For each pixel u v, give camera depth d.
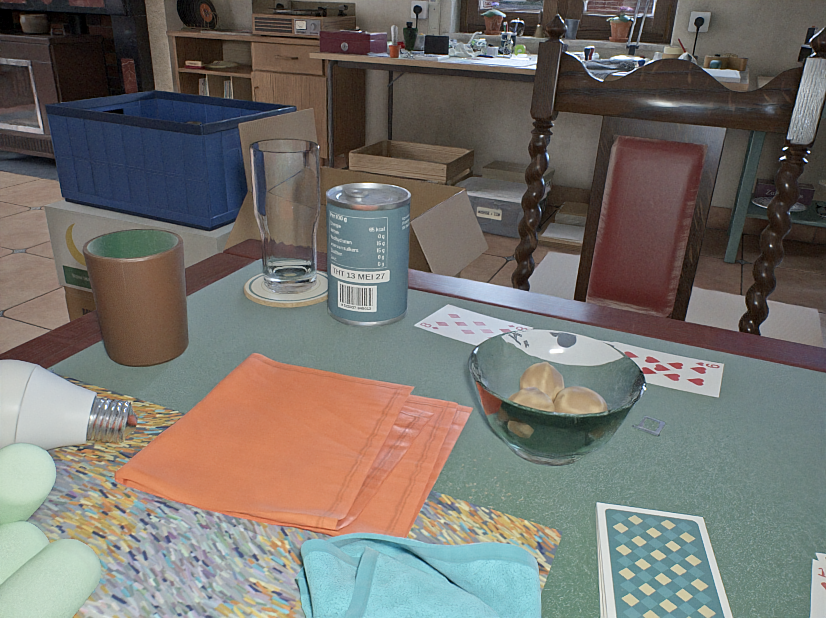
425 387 0.516
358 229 0.569
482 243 1.620
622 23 3.220
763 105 0.920
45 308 2.319
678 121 0.969
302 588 0.328
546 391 0.447
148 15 3.826
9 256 2.746
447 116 3.735
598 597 0.339
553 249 3.037
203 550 0.358
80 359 0.537
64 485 0.400
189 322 0.603
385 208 0.565
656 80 0.968
